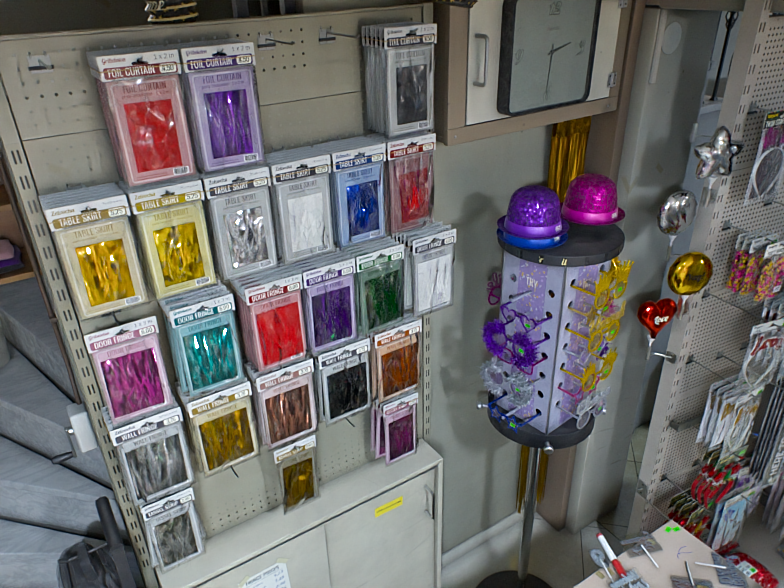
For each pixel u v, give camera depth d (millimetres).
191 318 1411
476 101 1675
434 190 1901
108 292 1280
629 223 2163
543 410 1885
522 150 2032
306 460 1778
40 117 1208
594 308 1738
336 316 1625
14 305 2185
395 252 1654
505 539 2870
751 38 1608
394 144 1514
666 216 1834
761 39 1610
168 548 1631
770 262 1750
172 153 1240
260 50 1378
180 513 1616
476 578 2697
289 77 1438
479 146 1928
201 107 1241
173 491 1602
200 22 1291
